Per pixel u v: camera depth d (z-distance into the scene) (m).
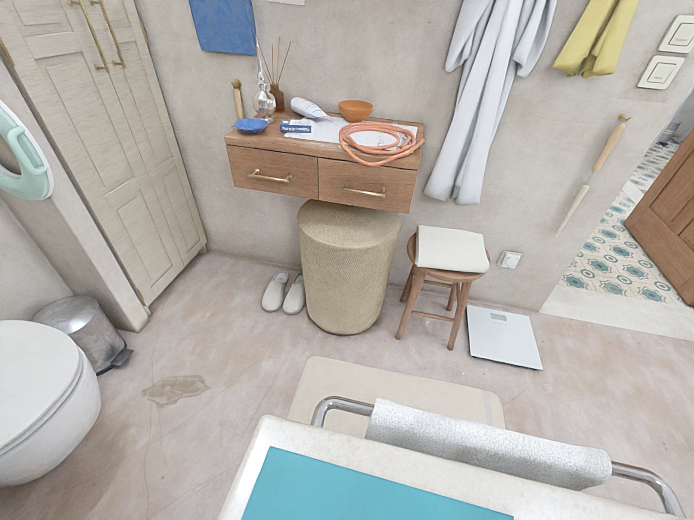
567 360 1.410
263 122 1.026
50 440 0.758
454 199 1.286
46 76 0.888
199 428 1.123
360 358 1.366
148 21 1.138
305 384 1.257
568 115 1.050
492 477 0.291
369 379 1.288
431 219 1.407
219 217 1.666
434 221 1.410
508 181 1.230
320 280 1.230
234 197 1.561
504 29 0.872
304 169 0.984
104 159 1.098
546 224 1.308
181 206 1.527
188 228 1.607
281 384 1.261
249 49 1.104
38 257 1.151
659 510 1.005
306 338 1.430
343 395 1.229
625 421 1.216
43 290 1.188
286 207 1.533
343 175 0.969
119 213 1.195
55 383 0.761
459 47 0.932
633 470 0.362
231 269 1.745
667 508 0.341
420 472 0.291
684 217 1.811
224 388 1.237
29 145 0.803
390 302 1.619
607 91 0.988
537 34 0.903
